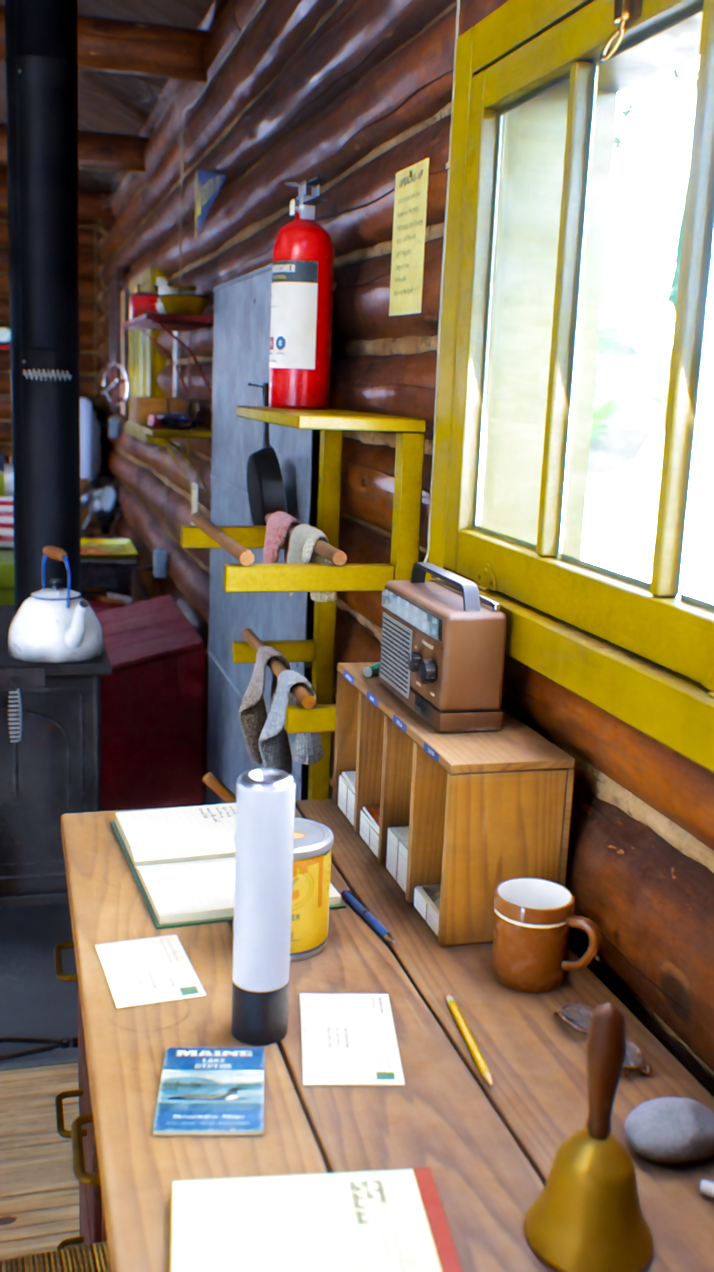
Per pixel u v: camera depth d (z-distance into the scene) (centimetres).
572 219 129.4
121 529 702.8
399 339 205.1
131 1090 103.8
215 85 383.4
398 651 152.8
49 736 257.9
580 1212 84.3
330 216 233.3
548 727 144.7
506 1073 108.7
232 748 321.2
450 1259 83.9
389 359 207.5
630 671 113.4
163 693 366.1
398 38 203.9
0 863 260.8
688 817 114.3
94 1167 142.1
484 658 138.7
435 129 178.9
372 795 164.8
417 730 140.5
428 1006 120.7
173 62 376.9
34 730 256.8
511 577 144.0
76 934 132.7
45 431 268.1
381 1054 110.5
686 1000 113.1
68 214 261.9
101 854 154.6
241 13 321.6
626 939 123.9
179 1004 118.4
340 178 241.7
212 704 352.5
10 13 252.3
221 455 330.1
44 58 252.4
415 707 145.2
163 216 483.4
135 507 631.5
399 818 153.8
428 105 188.1
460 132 157.6
